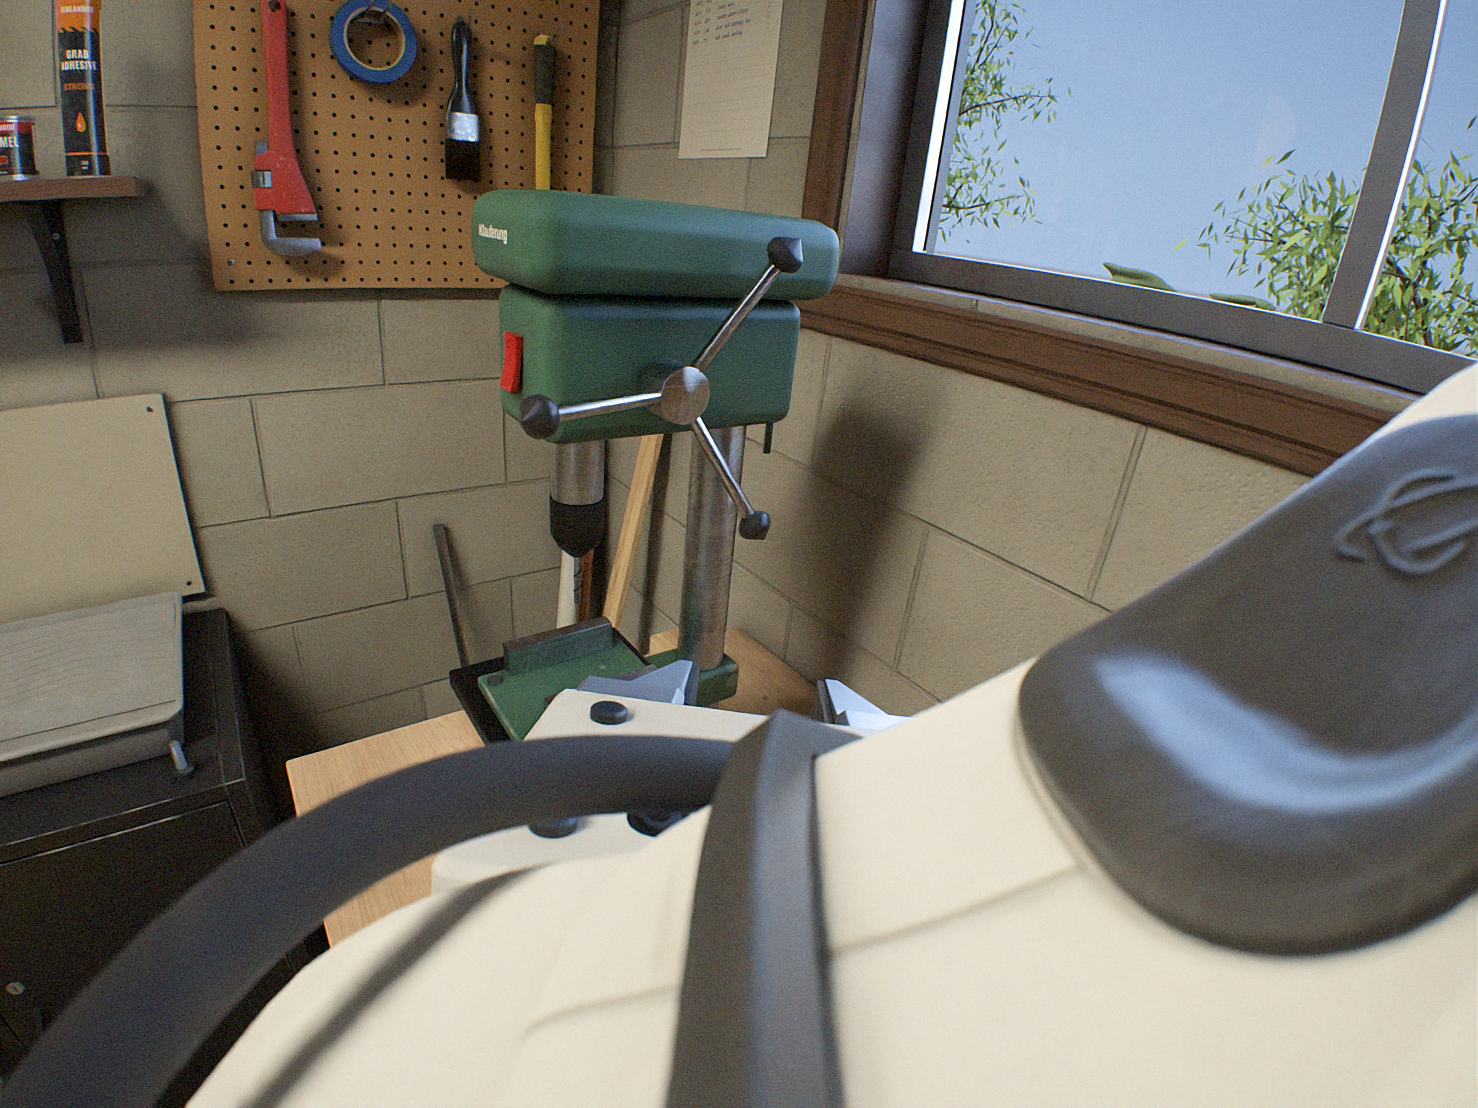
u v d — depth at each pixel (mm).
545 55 1002
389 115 939
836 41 742
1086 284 679
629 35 1082
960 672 797
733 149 933
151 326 879
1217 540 553
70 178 617
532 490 1353
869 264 854
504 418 1261
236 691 952
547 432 385
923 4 744
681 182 1044
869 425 838
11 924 641
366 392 1098
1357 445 451
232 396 979
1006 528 715
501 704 572
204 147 818
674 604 1298
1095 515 636
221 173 843
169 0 736
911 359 770
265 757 1218
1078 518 650
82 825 665
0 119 585
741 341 516
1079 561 657
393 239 1013
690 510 617
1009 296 750
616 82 1135
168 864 743
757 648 1081
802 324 882
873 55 733
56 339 810
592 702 118
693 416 478
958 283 797
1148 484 591
